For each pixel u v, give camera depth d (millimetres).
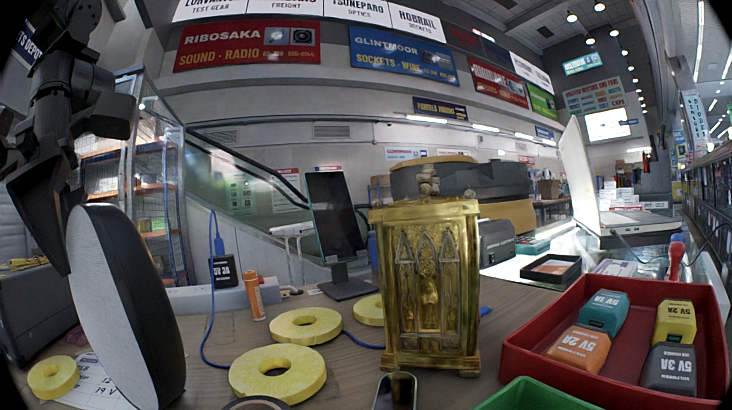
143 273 88
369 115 5800
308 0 4923
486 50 7708
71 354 88
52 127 61
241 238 2523
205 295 296
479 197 1163
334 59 5423
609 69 6711
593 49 7091
